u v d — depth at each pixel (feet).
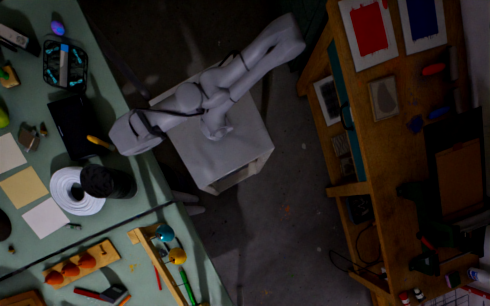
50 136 2.643
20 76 2.390
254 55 1.832
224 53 4.728
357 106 3.329
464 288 5.060
